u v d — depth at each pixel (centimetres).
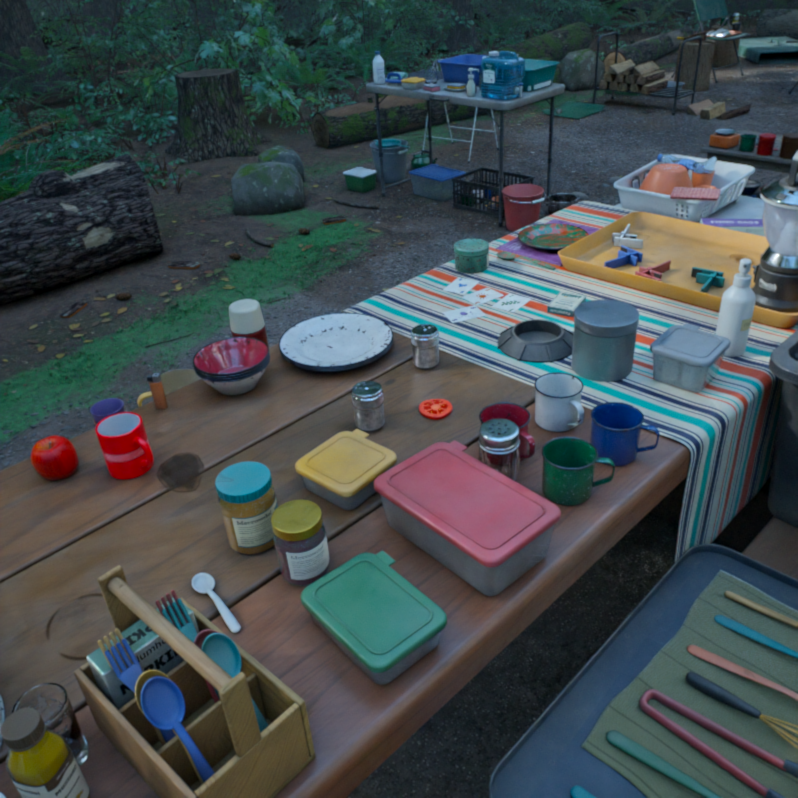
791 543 157.2
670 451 135.0
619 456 130.9
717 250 208.0
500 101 446.3
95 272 454.2
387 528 122.4
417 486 116.9
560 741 121.5
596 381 155.8
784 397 149.1
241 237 502.9
